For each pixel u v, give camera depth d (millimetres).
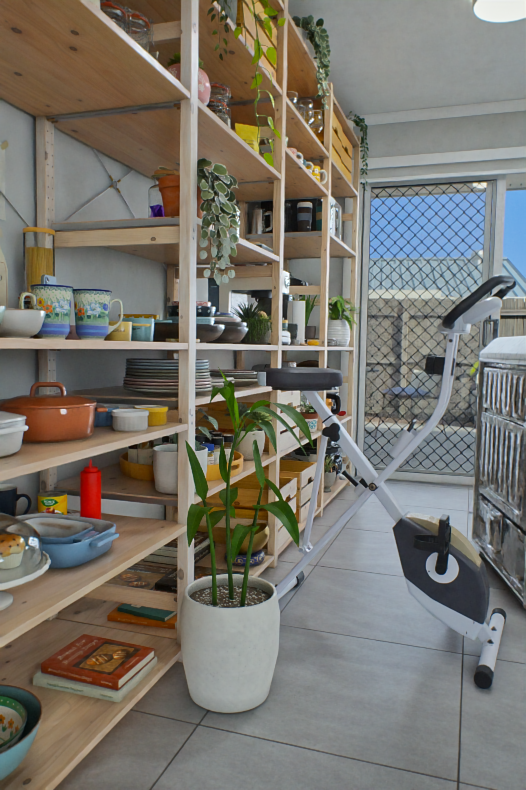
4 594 1240
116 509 2411
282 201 2534
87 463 2216
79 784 1318
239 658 1543
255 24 2069
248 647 1547
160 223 1787
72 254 2086
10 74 1572
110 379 2335
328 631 2050
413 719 1570
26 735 1217
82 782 1324
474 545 2980
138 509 2572
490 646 1867
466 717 1582
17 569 1213
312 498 2143
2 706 1357
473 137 4031
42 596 1269
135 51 1438
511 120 3955
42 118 1858
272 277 2549
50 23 1318
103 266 2262
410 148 4156
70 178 2060
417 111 4094
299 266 4444
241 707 1577
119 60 1485
